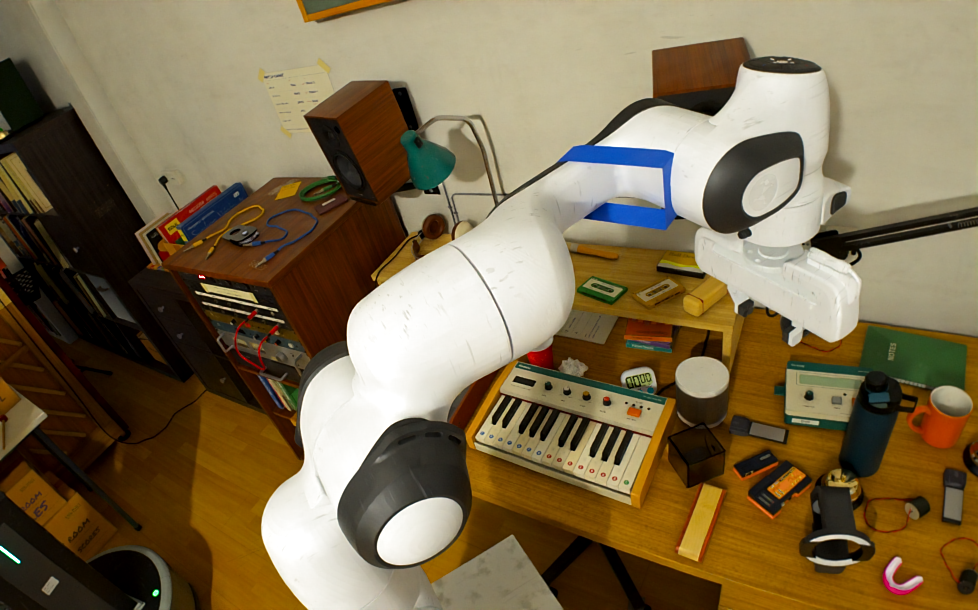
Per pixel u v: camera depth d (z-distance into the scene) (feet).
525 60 4.279
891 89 3.049
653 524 3.358
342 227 5.426
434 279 1.345
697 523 3.205
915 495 2.917
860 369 3.526
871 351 3.732
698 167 1.528
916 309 3.770
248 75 6.064
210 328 6.326
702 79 2.924
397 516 1.252
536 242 1.382
